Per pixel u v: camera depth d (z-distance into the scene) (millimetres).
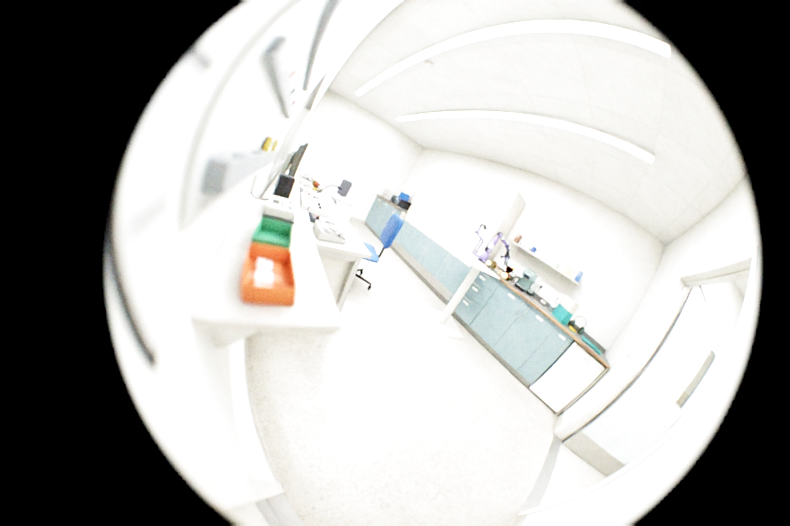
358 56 1241
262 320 224
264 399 589
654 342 813
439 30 686
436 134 3336
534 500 466
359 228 4379
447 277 3043
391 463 656
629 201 1400
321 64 363
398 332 1854
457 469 733
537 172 2616
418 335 1976
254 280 261
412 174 4858
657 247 1342
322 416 737
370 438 762
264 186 863
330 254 1054
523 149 2206
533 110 1301
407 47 1001
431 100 2044
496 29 496
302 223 632
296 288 285
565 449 1005
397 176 4778
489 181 2754
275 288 254
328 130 3030
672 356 596
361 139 3612
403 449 777
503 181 3108
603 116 759
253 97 113
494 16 391
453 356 1922
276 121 344
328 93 2465
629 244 1672
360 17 219
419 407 1145
